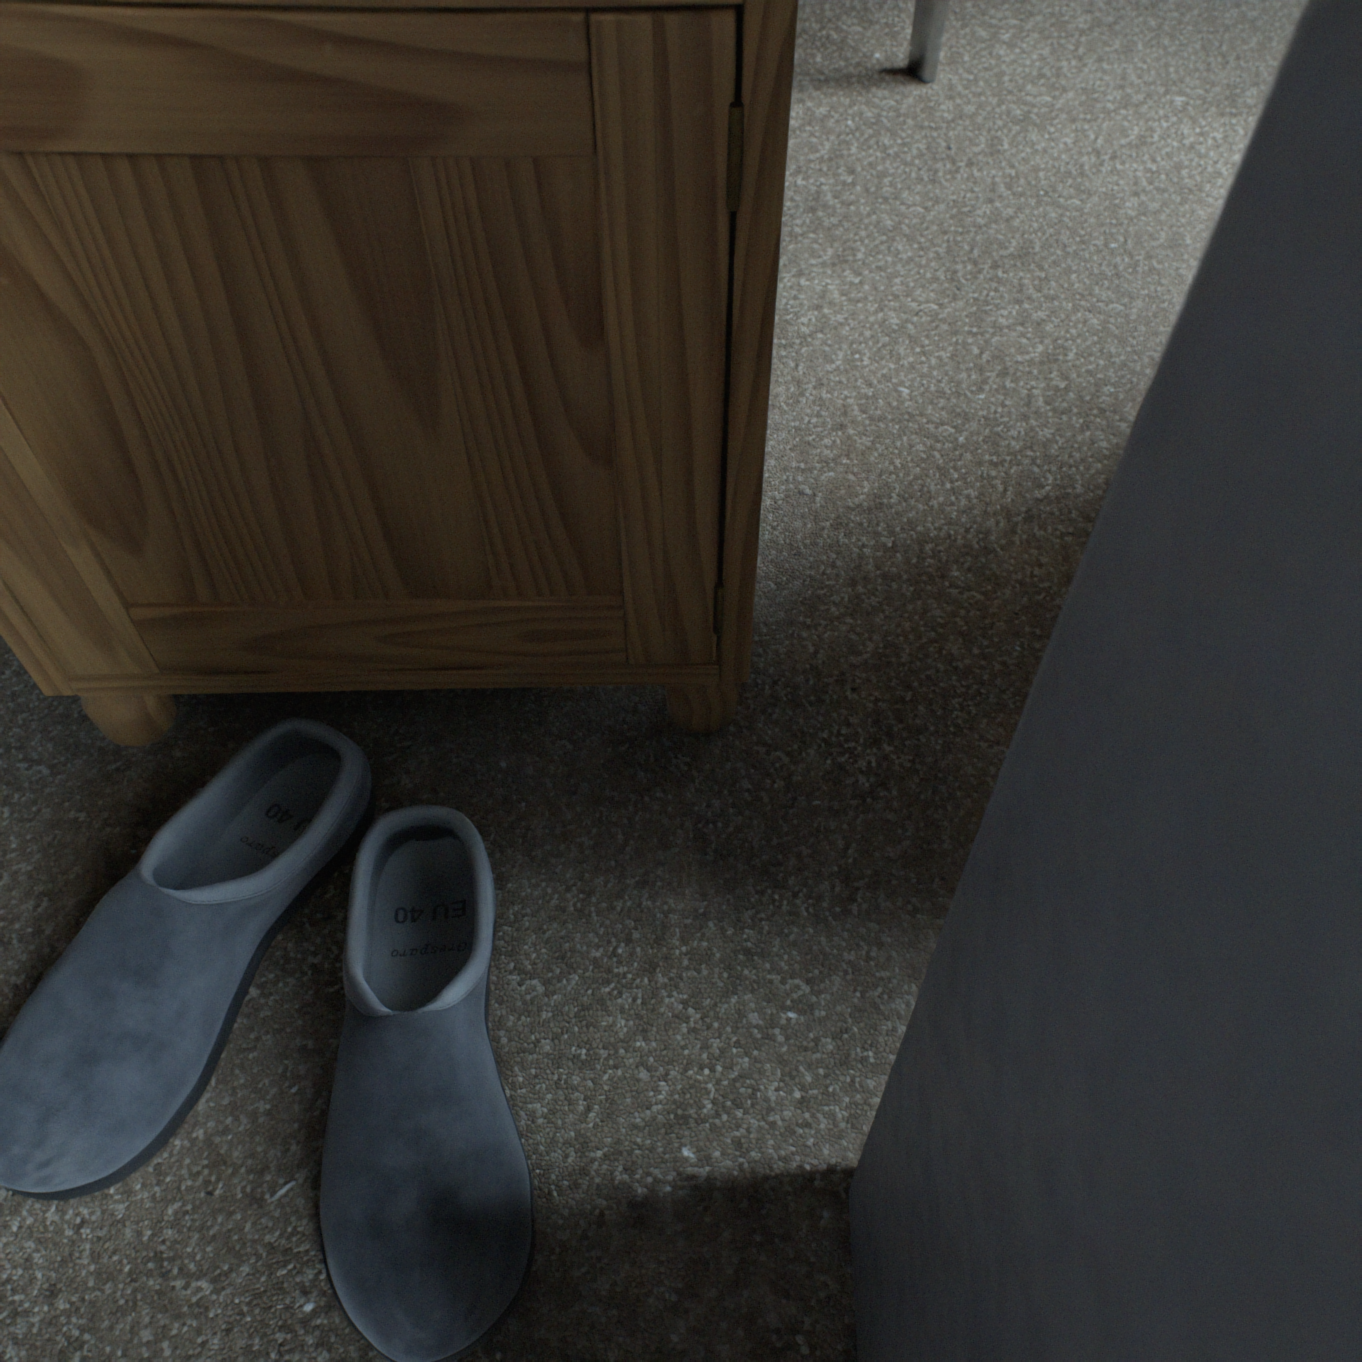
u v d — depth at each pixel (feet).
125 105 1.509
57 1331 2.012
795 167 3.848
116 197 1.622
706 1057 2.233
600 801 2.544
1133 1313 0.728
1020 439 3.148
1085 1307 0.814
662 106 1.508
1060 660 0.881
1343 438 0.506
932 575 2.890
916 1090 1.426
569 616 2.258
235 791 2.442
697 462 1.960
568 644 2.323
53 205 1.632
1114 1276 0.759
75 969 2.142
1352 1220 0.493
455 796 2.555
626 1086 2.205
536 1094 2.200
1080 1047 0.822
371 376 1.844
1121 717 0.751
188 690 2.419
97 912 2.177
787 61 1.470
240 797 2.467
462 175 1.595
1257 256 0.591
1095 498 3.025
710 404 1.868
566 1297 2.017
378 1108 1.981
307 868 2.341
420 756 2.613
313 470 1.992
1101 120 3.953
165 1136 2.146
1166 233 3.619
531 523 2.092
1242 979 0.583
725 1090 2.199
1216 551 0.621
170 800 2.559
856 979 2.315
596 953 2.350
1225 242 0.628
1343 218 0.516
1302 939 0.528
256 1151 2.155
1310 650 0.525
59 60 1.471
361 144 1.543
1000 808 1.046
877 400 3.240
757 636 2.791
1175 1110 0.663
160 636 2.287
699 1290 2.020
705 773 2.580
